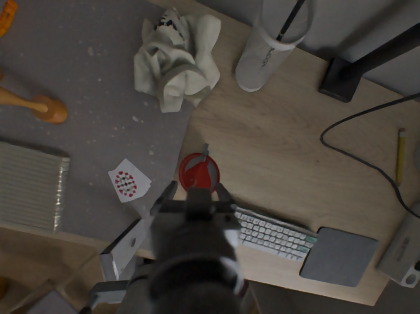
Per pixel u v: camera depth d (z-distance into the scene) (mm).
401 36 153
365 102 243
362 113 149
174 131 227
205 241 52
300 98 235
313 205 274
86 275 1073
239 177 253
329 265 299
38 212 221
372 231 295
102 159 227
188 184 230
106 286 274
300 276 304
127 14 194
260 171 253
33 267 1031
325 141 251
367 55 185
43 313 670
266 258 289
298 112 239
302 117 241
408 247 278
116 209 244
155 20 198
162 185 242
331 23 192
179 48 146
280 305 656
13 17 186
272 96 231
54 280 1062
